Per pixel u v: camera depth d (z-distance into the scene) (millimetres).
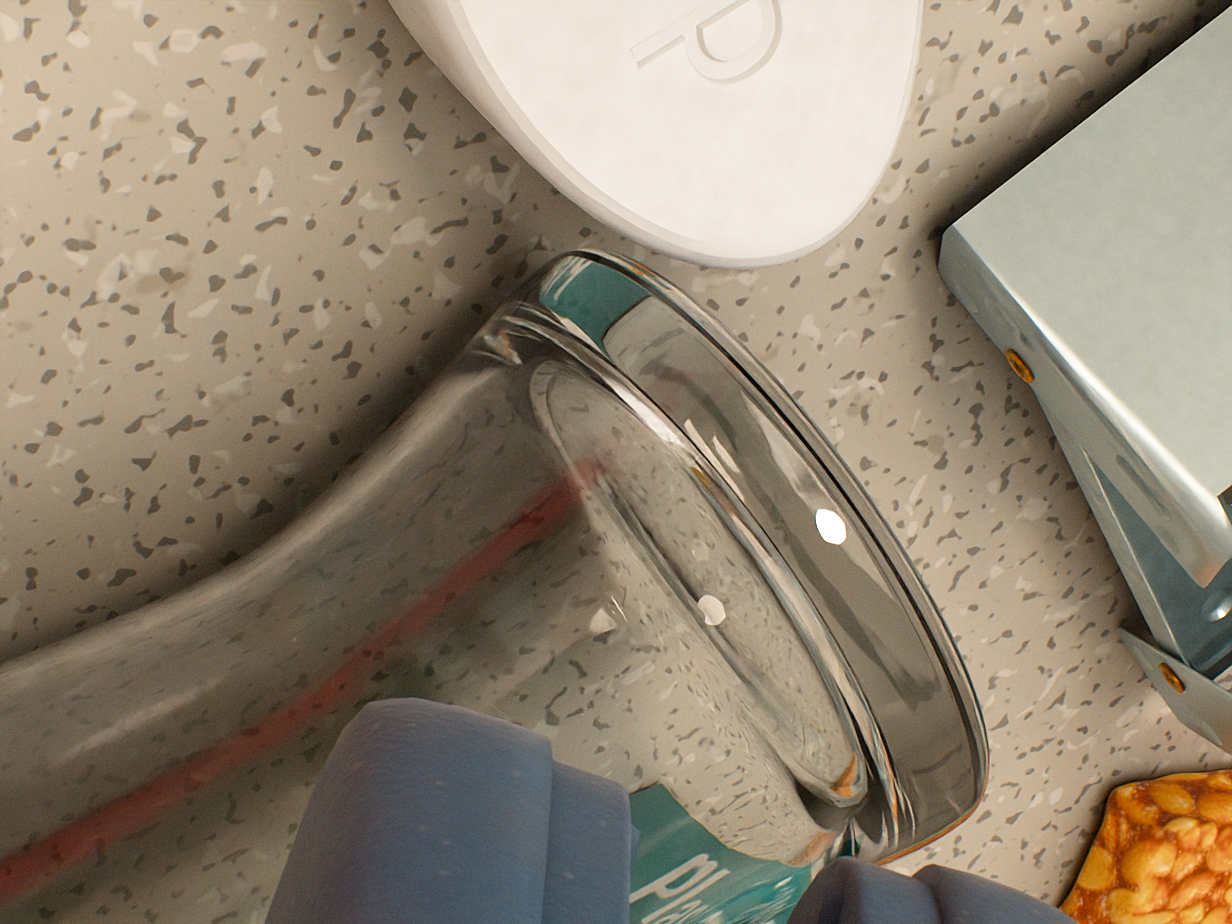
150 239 325
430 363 352
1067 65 376
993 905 117
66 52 308
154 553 347
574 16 303
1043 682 438
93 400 332
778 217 322
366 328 345
